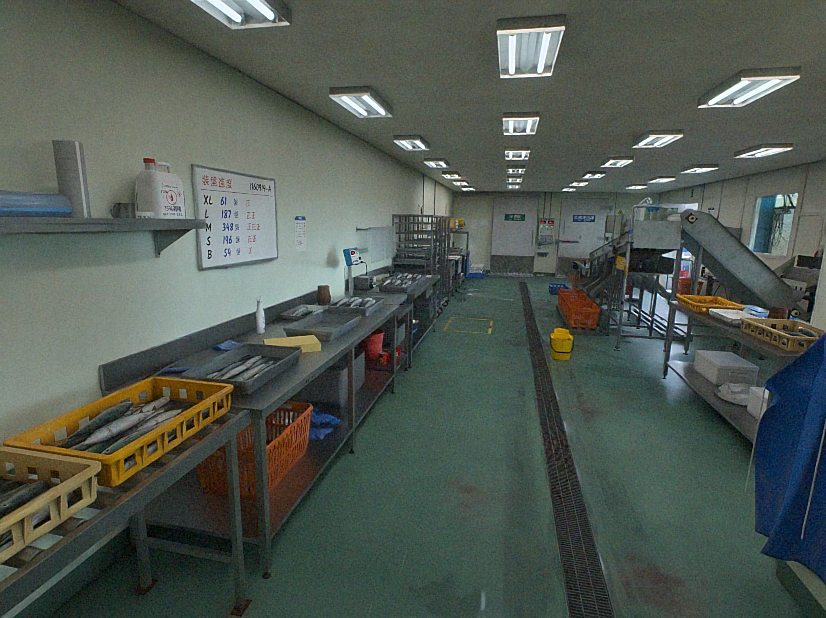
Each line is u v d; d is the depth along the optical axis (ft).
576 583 6.727
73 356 6.112
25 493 3.856
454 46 7.759
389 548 7.359
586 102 11.176
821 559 5.928
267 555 6.608
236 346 8.805
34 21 5.369
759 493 6.721
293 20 6.864
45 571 3.377
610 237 43.318
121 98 6.612
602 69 8.766
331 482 9.167
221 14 6.454
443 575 6.821
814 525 5.966
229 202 9.203
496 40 7.467
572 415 12.595
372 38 7.487
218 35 7.490
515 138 16.166
